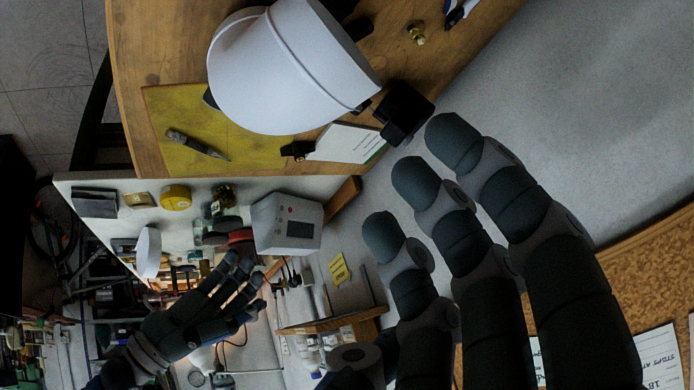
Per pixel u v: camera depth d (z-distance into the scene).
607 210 0.244
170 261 0.944
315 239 0.736
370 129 0.491
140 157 0.379
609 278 0.228
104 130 0.488
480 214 0.413
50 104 0.973
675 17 0.134
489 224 0.398
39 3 0.554
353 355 0.127
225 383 1.215
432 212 0.143
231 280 0.543
